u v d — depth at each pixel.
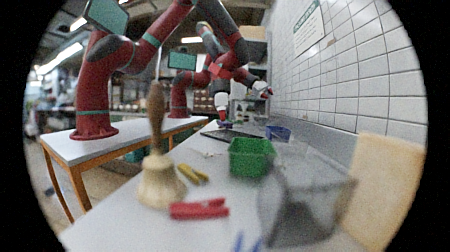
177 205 0.140
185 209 0.135
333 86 0.366
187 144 0.429
